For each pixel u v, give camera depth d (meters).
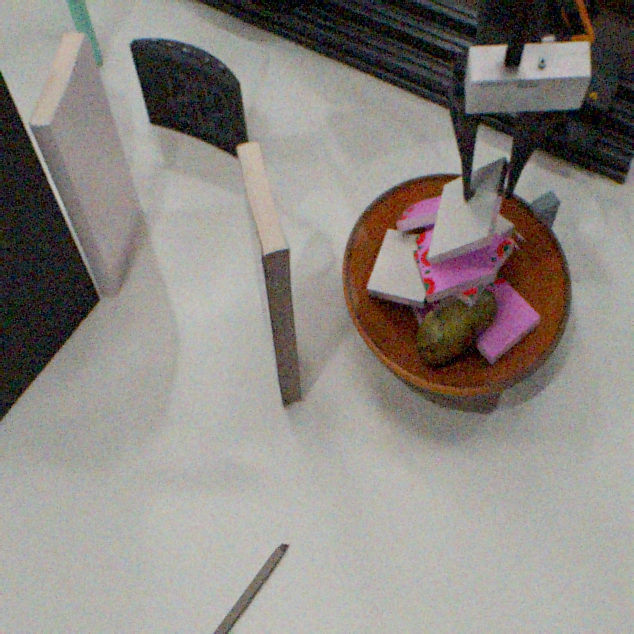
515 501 0.666
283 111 0.883
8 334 0.651
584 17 0.471
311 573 0.631
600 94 0.839
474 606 0.622
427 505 0.662
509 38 0.393
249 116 0.877
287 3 0.914
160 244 0.787
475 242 0.558
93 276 0.765
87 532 0.642
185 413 0.697
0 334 0.642
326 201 0.821
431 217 0.664
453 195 0.598
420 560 0.639
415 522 0.655
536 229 0.717
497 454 0.687
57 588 0.619
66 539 0.639
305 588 0.625
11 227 0.605
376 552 0.641
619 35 2.199
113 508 0.652
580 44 0.408
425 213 0.669
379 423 0.698
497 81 0.409
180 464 0.673
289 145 0.858
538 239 0.716
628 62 2.145
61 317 0.707
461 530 0.652
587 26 0.472
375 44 0.894
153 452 0.678
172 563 0.632
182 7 0.964
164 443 0.682
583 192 0.837
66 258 0.680
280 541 0.643
